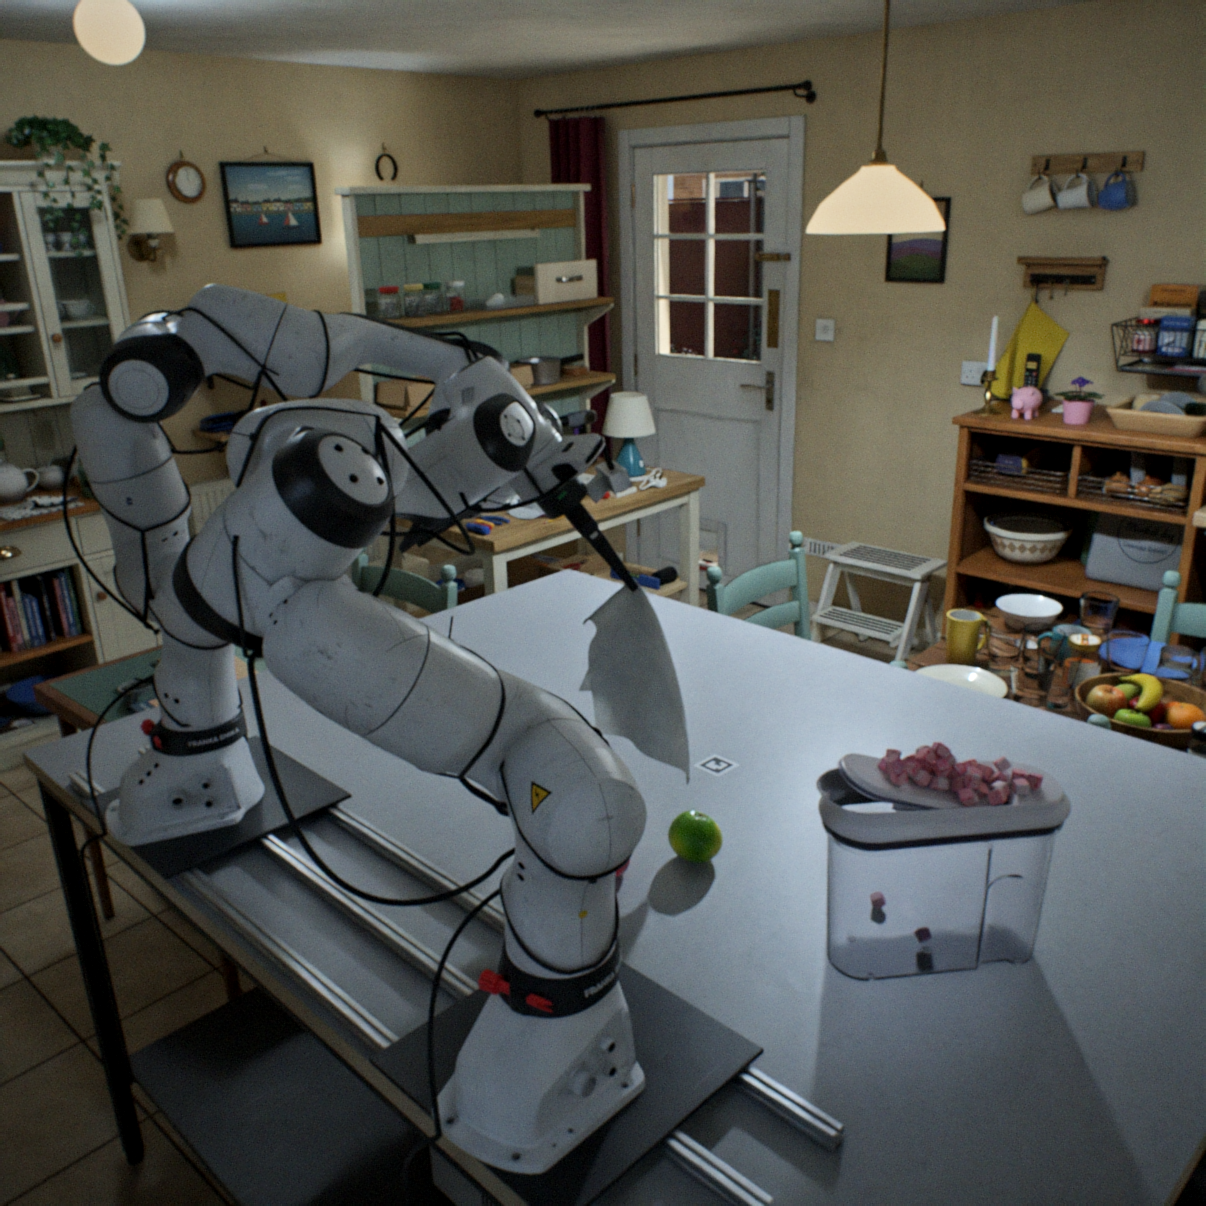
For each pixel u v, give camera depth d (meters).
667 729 1.454
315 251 4.626
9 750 3.735
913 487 4.365
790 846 1.544
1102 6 3.459
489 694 0.932
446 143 4.991
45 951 2.819
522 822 0.954
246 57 4.214
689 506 3.871
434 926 1.394
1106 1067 1.141
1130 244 3.588
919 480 4.338
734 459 4.957
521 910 1.029
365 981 1.298
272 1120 1.985
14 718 3.850
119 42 2.758
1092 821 1.585
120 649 3.942
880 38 3.968
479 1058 1.044
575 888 0.990
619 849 0.929
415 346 1.482
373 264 3.360
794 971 1.295
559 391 4.064
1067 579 3.637
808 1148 1.054
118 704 2.592
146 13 3.232
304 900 1.453
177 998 2.638
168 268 4.186
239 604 0.891
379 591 1.017
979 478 3.753
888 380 4.313
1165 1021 1.202
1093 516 3.702
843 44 4.069
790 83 4.256
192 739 1.562
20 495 3.775
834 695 2.007
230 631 0.916
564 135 4.900
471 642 2.295
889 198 2.338
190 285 4.264
